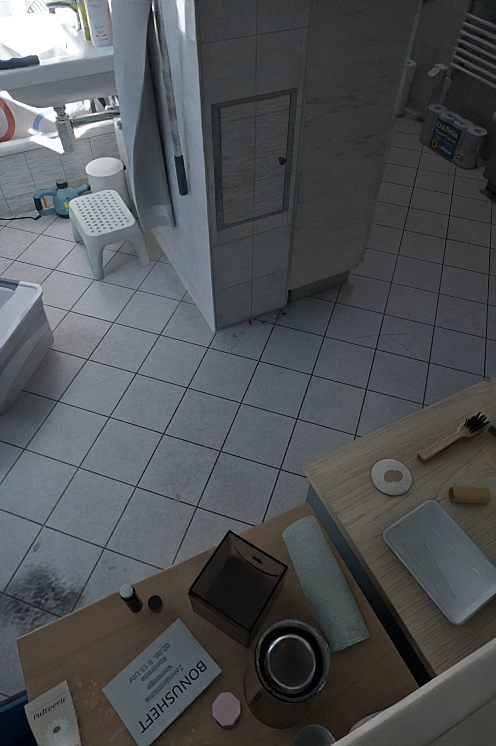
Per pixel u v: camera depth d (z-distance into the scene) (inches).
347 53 54.37
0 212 94.81
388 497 26.90
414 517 25.88
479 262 89.04
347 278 84.26
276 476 62.20
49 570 54.65
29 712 19.80
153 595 22.31
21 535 57.05
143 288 83.56
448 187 104.54
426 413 30.37
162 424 66.79
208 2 44.46
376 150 66.35
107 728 19.65
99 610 22.43
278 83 53.13
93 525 57.95
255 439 65.51
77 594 53.13
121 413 67.81
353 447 28.83
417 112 125.06
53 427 66.27
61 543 56.56
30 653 21.28
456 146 108.45
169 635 21.75
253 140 56.66
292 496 60.56
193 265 75.54
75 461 63.15
